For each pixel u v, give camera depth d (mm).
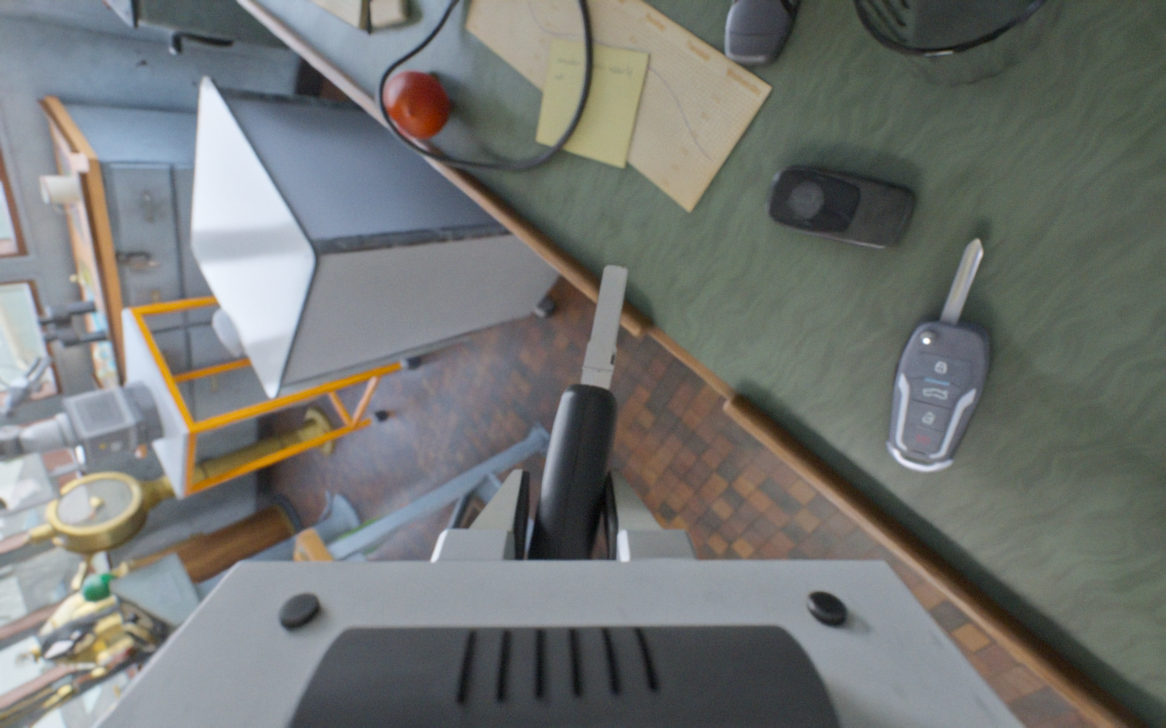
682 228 357
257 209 875
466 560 103
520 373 1875
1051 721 1068
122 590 2399
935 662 75
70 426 1647
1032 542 273
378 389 2609
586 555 123
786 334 329
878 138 273
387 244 894
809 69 285
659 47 335
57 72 1677
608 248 401
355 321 1040
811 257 308
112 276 1784
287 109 963
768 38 281
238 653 75
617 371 1582
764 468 1345
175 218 1827
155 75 1854
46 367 1897
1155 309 224
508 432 2007
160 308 1819
